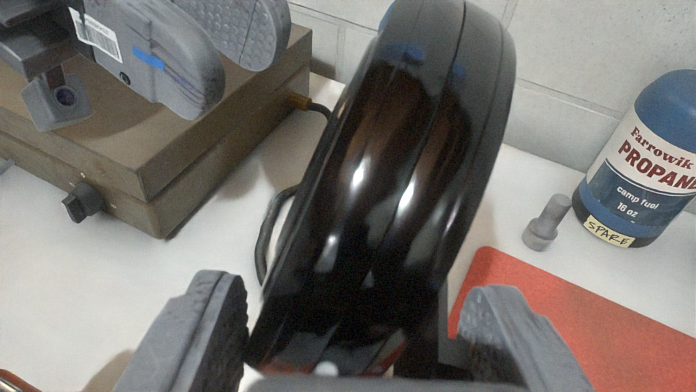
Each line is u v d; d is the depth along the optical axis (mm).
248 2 163
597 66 497
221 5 172
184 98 155
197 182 432
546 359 91
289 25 171
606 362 386
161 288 396
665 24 443
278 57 180
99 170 375
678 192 413
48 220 432
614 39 472
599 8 460
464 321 128
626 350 395
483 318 112
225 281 109
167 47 142
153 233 409
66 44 167
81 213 403
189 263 416
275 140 542
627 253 476
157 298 389
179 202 417
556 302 422
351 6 584
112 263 408
